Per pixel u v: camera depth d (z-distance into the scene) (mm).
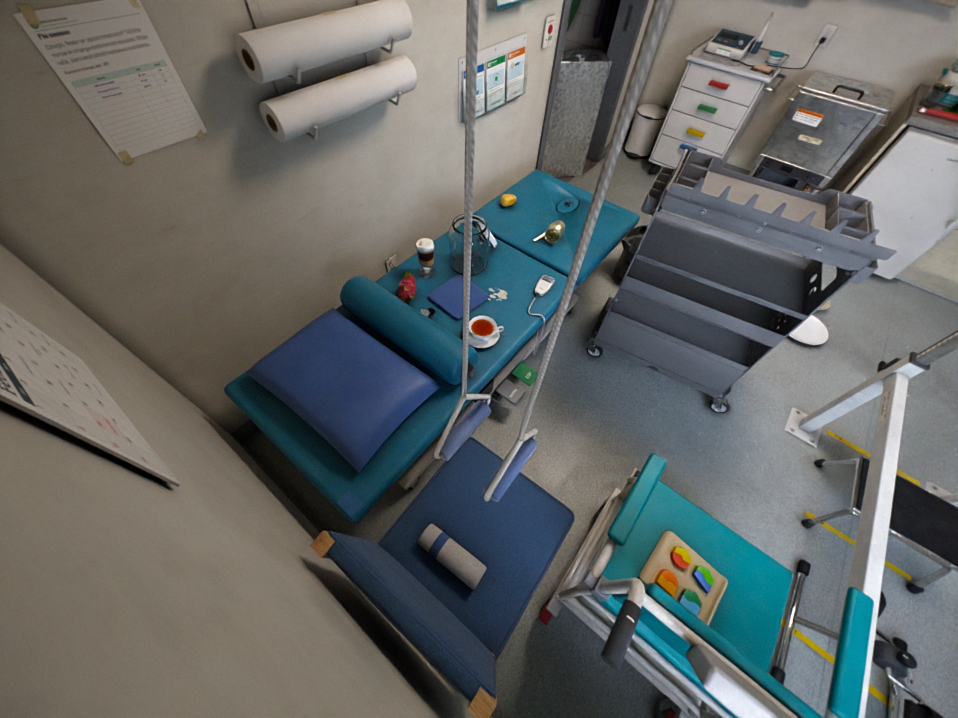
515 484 1257
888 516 1192
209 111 1026
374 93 1235
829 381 2154
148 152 972
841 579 1574
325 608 612
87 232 962
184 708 202
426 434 1248
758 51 2814
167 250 1123
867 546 1147
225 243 1243
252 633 334
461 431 562
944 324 2459
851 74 2604
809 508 1735
